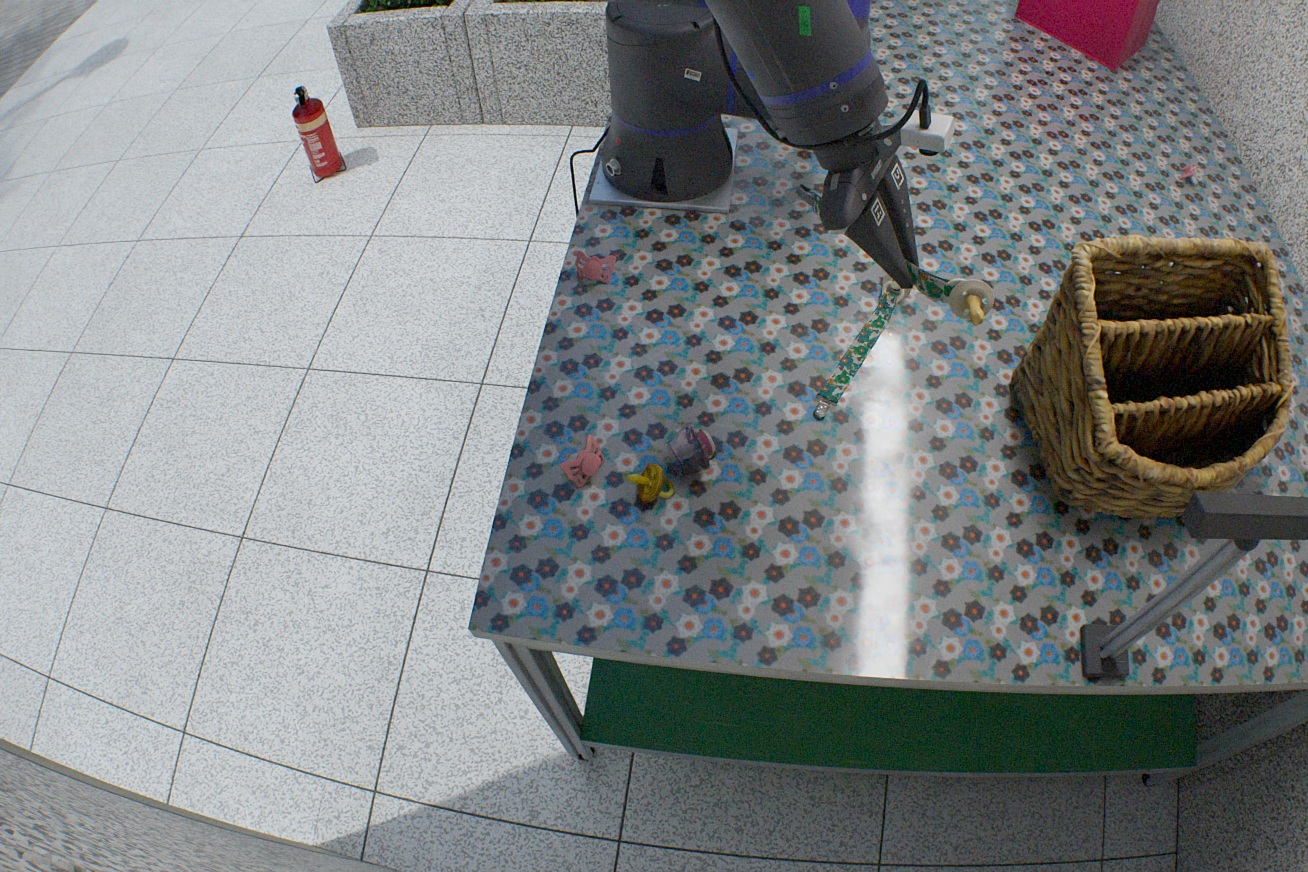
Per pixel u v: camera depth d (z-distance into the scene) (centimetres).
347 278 223.2
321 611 171.1
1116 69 145.5
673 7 96.2
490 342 209.0
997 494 91.9
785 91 57.5
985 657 81.7
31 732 150.4
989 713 134.8
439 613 171.2
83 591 171.7
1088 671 79.0
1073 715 133.4
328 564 177.1
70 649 163.2
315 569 176.4
